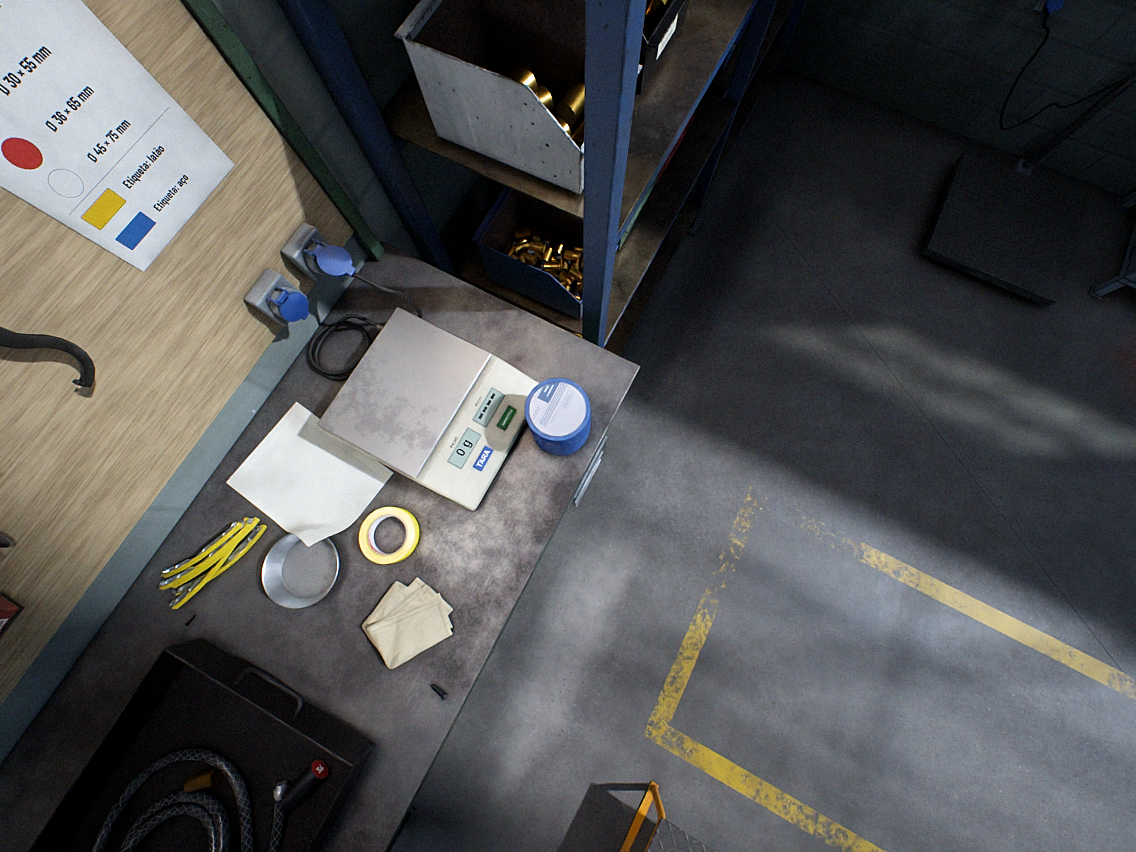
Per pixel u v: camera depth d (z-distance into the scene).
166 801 0.731
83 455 0.646
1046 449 1.811
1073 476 1.784
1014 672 1.616
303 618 0.829
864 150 2.167
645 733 1.575
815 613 1.667
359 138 0.827
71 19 0.449
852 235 2.054
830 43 2.113
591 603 1.679
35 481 0.607
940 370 1.894
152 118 0.541
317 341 0.963
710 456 1.811
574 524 1.749
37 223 0.495
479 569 0.848
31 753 0.779
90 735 0.785
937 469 1.794
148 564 0.854
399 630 0.808
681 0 0.786
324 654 0.814
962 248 1.953
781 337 1.934
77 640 0.801
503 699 1.603
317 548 0.856
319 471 0.894
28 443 0.580
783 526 1.743
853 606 1.672
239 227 0.697
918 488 1.776
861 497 1.768
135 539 0.813
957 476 1.786
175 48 0.531
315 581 0.842
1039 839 1.495
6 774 0.771
